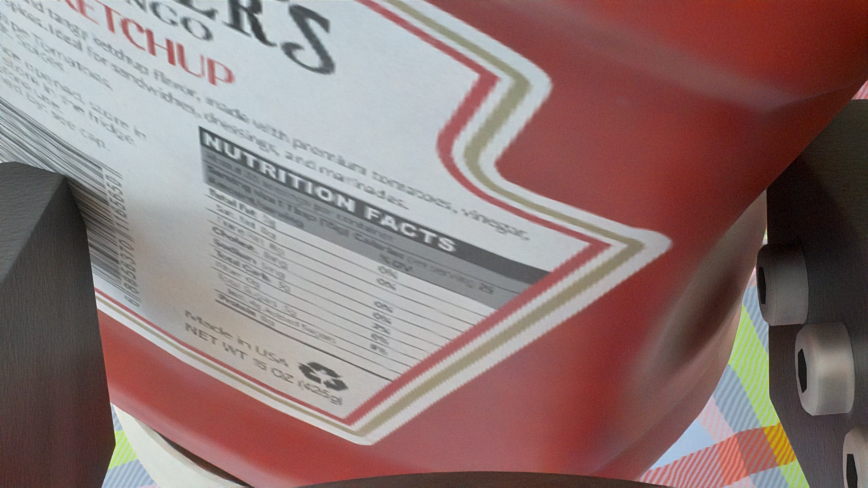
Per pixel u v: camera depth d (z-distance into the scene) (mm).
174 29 110
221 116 117
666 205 106
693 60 86
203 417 169
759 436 378
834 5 80
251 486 199
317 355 148
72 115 131
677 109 95
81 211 148
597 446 148
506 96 99
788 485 372
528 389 137
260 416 165
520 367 134
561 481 52
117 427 400
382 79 103
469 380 140
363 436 158
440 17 94
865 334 116
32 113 136
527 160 105
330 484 52
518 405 141
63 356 138
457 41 96
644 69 92
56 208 139
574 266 116
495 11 92
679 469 377
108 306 162
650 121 97
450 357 137
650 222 108
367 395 150
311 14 100
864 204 122
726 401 383
